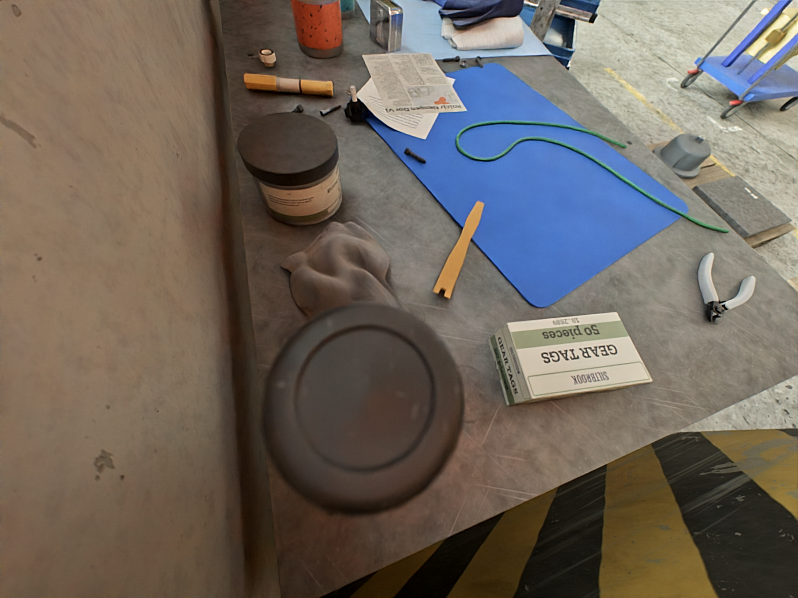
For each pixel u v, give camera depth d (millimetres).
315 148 303
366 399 80
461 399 82
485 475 249
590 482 506
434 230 372
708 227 425
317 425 76
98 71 208
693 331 340
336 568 211
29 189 135
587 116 541
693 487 375
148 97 274
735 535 269
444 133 467
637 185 455
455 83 543
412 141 449
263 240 338
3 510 98
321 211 345
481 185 418
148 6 328
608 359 257
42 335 124
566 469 257
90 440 134
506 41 616
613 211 421
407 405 80
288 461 70
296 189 305
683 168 1572
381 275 311
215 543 208
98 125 194
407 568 431
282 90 470
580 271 362
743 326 351
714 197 1429
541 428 271
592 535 349
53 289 134
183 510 184
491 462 254
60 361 129
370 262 305
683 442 537
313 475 69
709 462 426
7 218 122
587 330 268
